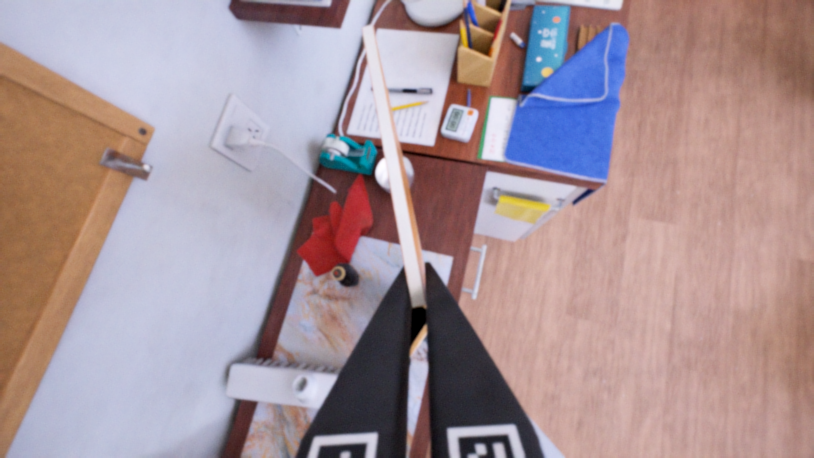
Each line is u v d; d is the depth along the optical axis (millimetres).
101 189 287
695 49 1389
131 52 302
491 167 637
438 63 696
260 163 506
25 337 263
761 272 1158
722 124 1298
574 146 604
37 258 259
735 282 1162
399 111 683
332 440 81
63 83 248
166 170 359
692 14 1428
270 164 531
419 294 156
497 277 1293
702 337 1138
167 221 373
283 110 534
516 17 695
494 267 1304
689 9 1436
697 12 1427
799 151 1232
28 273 256
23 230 247
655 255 1223
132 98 310
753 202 1215
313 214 626
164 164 355
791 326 1107
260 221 537
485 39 612
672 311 1171
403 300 143
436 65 695
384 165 610
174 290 402
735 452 1051
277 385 499
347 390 96
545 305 1241
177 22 337
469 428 79
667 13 1448
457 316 125
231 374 514
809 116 1256
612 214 1282
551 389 1172
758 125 1277
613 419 1122
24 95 233
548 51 635
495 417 81
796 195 1198
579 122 613
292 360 564
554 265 1270
